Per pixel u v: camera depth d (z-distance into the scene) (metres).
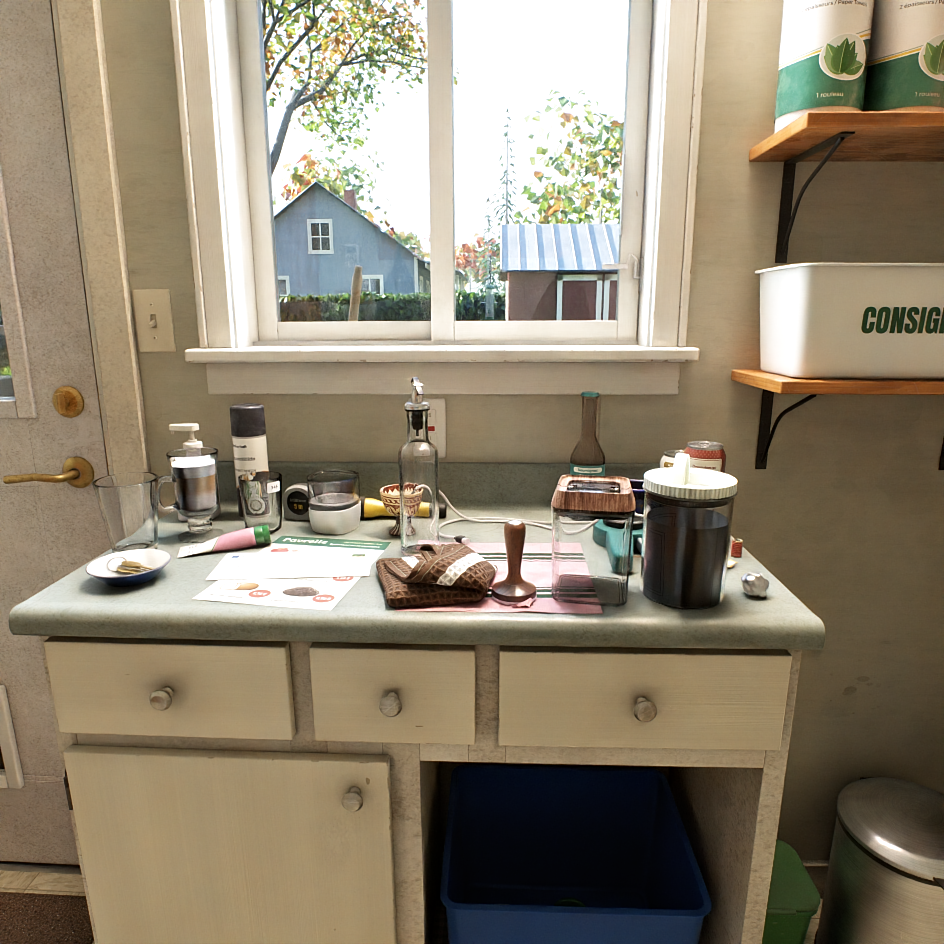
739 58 1.080
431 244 1.244
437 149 1.205
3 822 1.508
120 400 1.244
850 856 1.178
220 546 1.020
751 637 0.781
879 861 1.121
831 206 1.126
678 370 1.188
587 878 1.352
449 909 1.014
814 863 1.423
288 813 0.892
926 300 0.963
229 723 0.863
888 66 0.968
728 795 1.033
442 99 1.185
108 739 0.900
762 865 0.901
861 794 1.231
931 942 1.099
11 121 1.153
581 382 1.200
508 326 1.273
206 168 1.141
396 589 0.828
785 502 1.249
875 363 0.994
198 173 1.144
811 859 1.432
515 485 1.246
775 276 1.061
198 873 0.922
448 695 0.839
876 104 0.989
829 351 0.992
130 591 0.880
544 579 0.913
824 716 1.350
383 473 1.252
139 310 1.213
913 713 1.340
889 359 0.991
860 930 1.167
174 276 1.202
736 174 1.121
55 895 1.451
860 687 1.331
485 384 1.209
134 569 0.922
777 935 1.211
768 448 1.202
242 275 1.243
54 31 1.119
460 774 1.312
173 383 1.248
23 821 1.505
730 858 1.020
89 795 0.900
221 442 1.271
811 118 0.899
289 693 0.852
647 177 1.188
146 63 1.120
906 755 1.363
